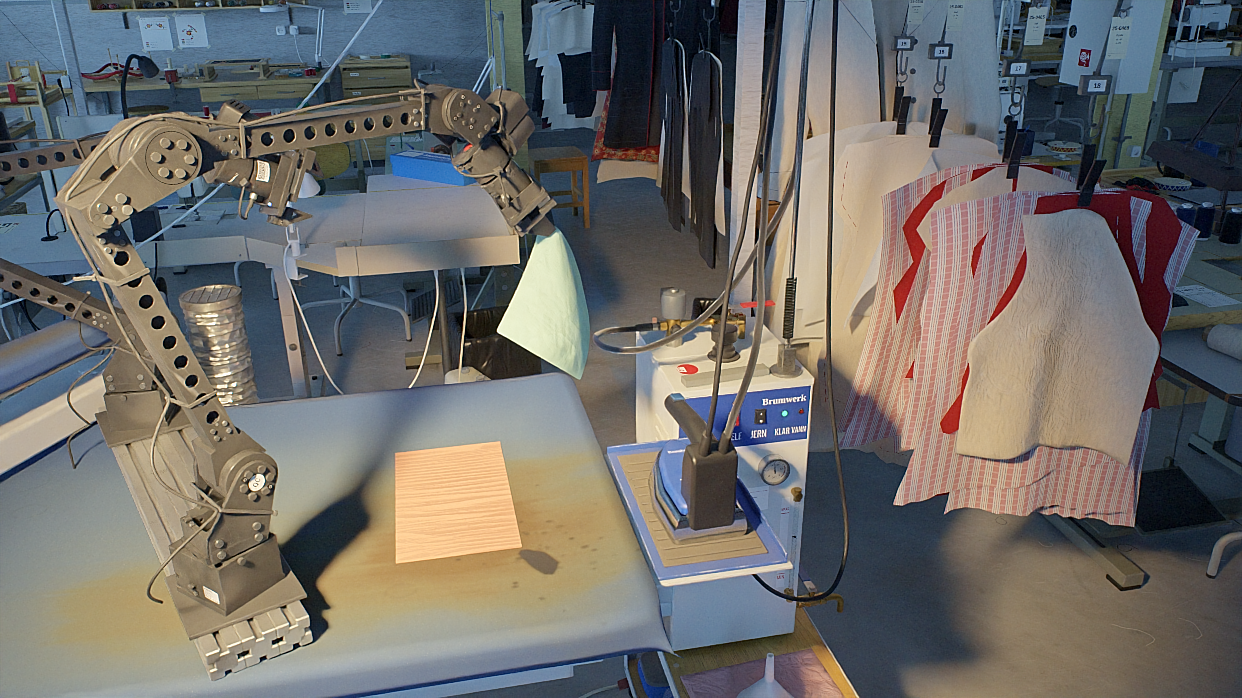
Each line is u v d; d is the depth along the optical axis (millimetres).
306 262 2713
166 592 1288
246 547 1163
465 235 2926
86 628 1222
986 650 2466
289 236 2738
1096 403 1919
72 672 1144
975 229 1802
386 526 1425
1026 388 1887
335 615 1239
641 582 1277
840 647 2483
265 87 6902
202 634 1131
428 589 1286
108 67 7389
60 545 1390
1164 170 3846
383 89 7396
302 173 1532
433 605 1254
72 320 1684
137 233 2772
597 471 1545
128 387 1569
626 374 4025
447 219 3091
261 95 6917
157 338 1039
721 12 11654
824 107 2524
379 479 1548
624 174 5252
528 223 1358
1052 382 1909
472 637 1185
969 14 2426
